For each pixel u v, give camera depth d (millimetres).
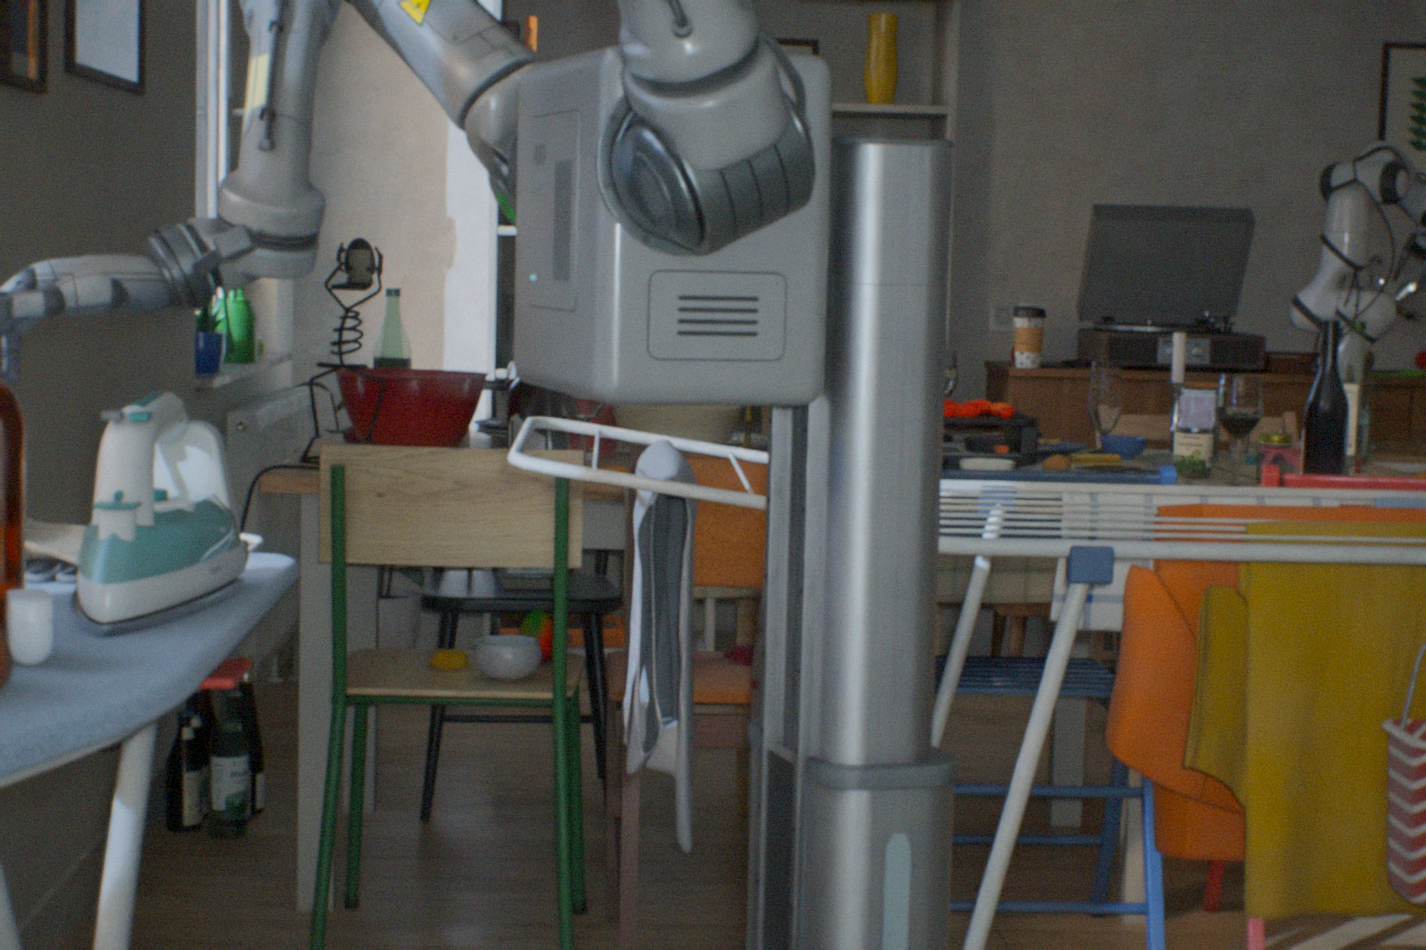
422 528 3786
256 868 4510
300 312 6785
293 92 1896
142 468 1707
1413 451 6052
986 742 5839
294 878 4447
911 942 1826
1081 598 2201
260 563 2037
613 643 6563
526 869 4553
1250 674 2313
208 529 1806
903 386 1795
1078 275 6856
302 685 4196
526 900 4339
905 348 1793
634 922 3796
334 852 4245
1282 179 6851
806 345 1724
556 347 1786
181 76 4979
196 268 1801
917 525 1810
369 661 4093
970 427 4535
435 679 3943
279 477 4101
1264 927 4289
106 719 1410
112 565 1665
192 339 5178
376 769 4994
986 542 2174
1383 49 6815
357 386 4472
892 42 6495
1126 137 6824
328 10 1970
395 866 4550
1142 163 6832
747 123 1542
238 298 5946
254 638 5439
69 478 4031
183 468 1883
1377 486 3916
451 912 4250
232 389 5738
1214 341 6463
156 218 4743
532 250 1846
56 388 3922
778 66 1699
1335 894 2342
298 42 1925
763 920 1934
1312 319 6093
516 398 4443
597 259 1684
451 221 6776
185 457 1882
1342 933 4264
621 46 1547
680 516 2445
